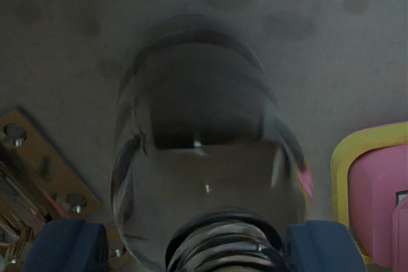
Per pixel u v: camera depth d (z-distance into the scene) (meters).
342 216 0.195
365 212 0.188
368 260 0.203
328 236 0.113
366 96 0.195
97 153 0.194
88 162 0.195
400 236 0.174
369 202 0.184
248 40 0.183
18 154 0.189
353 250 0.109
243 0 0.177
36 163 0.191
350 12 0.182
